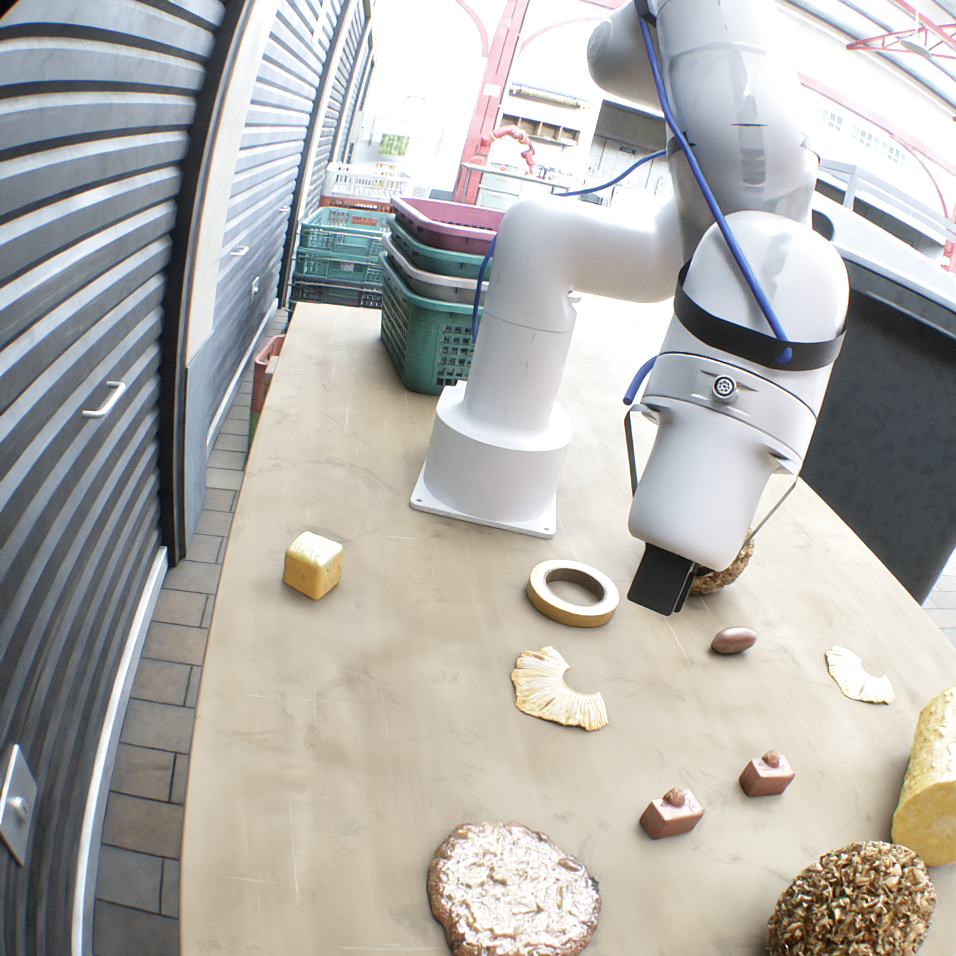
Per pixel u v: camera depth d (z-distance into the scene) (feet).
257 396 6.590
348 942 0.883
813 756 1.473
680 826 1.195
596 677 1.589
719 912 1.058
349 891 0.971
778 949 0.887
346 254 7.474
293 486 2.004
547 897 1.011
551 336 1.884
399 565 1.795
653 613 1.864
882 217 46.295
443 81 29.814
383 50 28.261
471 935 0.919
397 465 2.261
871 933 0.783
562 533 2.124
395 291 2.965
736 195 0.981
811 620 2.003
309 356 2.959
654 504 0.911
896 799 1.367
